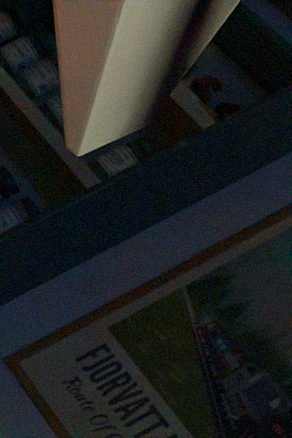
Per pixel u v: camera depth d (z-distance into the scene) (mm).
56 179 2325
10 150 2386
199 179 2183
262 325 2087
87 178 2034
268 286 2134
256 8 2573
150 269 2196
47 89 2261
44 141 2208
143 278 2186
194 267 2175
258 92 2395
